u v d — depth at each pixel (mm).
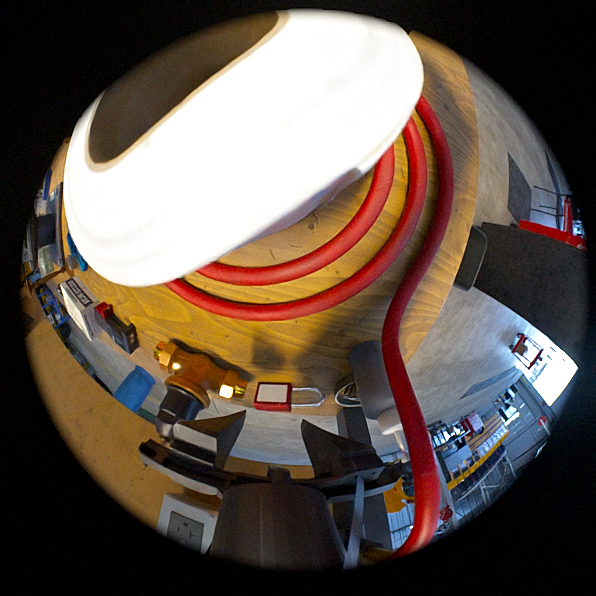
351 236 112
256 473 120
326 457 77
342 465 60
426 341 1334
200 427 62
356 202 115
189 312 155
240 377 198
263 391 184
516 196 621
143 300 148
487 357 1700
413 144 80
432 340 1335
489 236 702
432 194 107
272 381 199
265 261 134
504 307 1237
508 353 1885
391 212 117
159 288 142
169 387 116
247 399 224
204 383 147
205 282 141
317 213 119
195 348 177
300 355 178
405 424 68
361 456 68
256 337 167
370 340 171
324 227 124
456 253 130
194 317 157
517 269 471
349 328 163
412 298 151
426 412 2289
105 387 2723
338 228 124
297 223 122
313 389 194
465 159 84
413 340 175
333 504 73
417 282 127
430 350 1398
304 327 162
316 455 88
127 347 155
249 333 165
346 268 138
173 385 119
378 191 97
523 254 414
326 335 166
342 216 120
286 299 149
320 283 143
